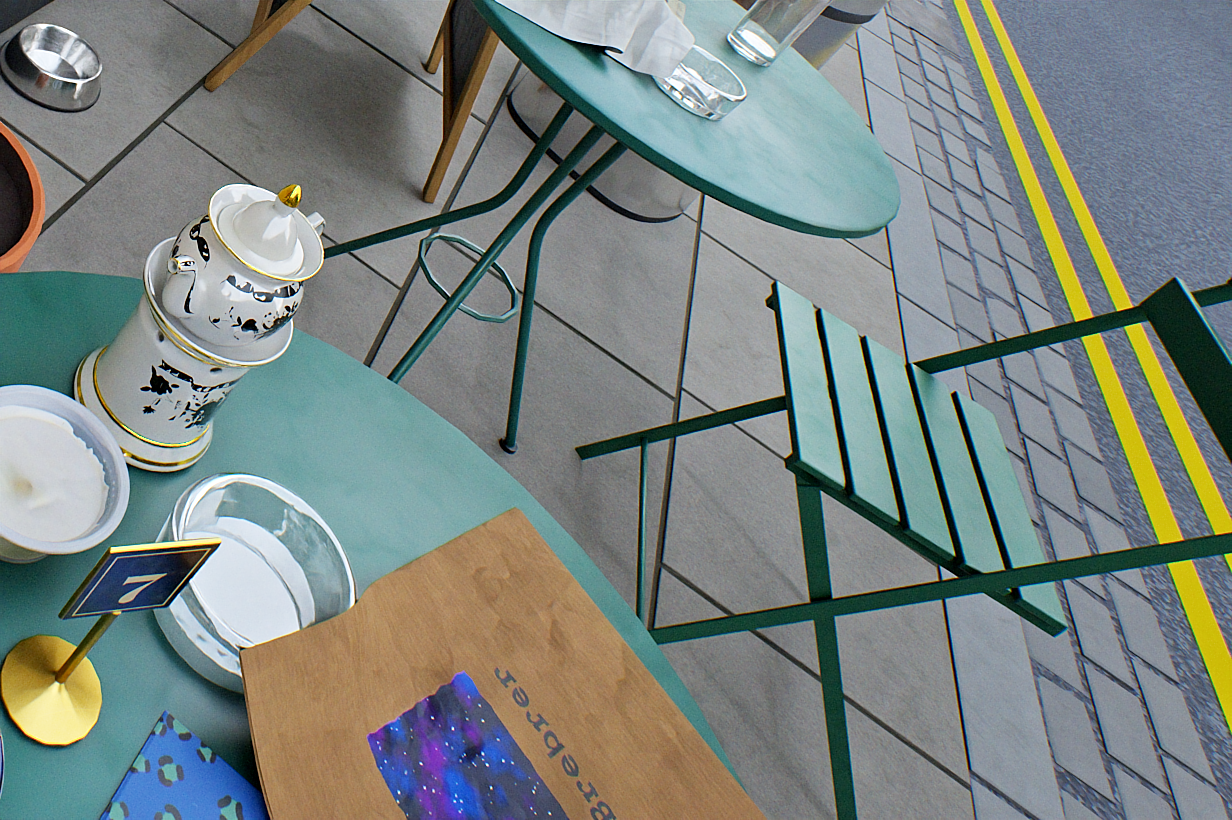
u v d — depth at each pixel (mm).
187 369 602
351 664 564
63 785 496
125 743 520
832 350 1610
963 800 1722
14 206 1436
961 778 1754
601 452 1922
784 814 1569
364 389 756
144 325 613
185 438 636
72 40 2165
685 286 2508
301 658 544
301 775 529
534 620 668
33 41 2144
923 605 2026
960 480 1494
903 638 1939
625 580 1774
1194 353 1424
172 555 466
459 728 595
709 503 1994
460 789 570
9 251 1320
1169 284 1521
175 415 621
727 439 2155
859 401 1538
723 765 646
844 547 2057
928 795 1701
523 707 620
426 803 557
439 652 625
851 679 1815
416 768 568
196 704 548
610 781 608
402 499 698
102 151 2032
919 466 1479
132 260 1855
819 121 1466
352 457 707
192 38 2440
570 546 727
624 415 2082
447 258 2221
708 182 1212
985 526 1438
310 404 726
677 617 1762
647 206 2613
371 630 592
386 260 2135
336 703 552
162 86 2260
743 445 2161
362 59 2678
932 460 1515
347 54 2666
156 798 506
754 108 1408
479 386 1975
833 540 2059
